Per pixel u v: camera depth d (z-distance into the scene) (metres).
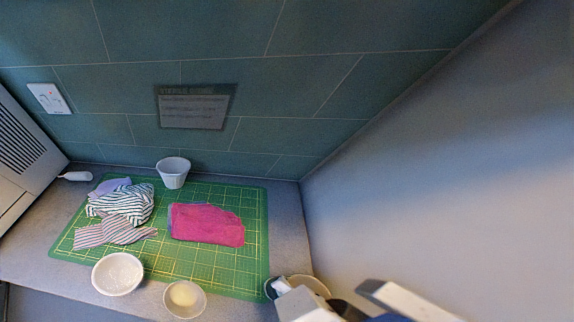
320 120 0.376
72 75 0.394
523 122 0.186
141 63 0.344
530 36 0.195
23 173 0.540
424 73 0.276
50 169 0.630
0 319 1.195
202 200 0.551
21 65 0.397
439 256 0.222
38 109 0.508
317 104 0.348
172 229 0.463
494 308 0.175
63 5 0.288
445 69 0.265
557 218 0.156
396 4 0.223
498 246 0.182
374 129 0.359
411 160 0.279
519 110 0.190
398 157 0.300
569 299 0.143
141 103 0.424
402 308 0.146
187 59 0.322
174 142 0.520
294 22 0.254
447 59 0.261
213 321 0.366
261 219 0.493
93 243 0.484
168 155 0.579
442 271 0.216
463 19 0.223
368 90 0.311
